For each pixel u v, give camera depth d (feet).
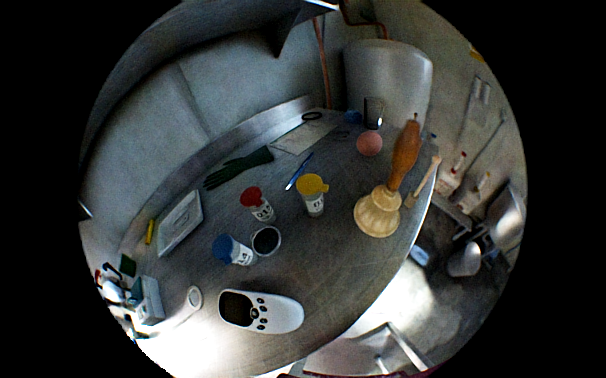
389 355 0.883
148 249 0.743
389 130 1.144
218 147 1.331
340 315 0.376
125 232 0.644
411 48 0.554
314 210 0.647
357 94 1.573
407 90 1.029
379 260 0.490
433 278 1.842
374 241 0.553
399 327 1.396
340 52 1.505
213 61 0.722
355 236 0.594
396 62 0.802
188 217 0.885
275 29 0.714
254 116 1.428
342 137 1.071
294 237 0.657
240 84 1.098
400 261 0.453
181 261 0.640
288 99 1.614
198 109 0.960
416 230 0.515
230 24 0.392
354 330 1.499
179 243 0.747
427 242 2.529
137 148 0.608
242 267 0.590
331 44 1.308
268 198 0.862
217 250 0.428
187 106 0.853
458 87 0.913
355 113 1.246
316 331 0.343
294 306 0.395
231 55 0.792
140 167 0.714
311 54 1.305
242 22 0.434
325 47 1.310
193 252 0.682
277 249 0.583
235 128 1.352
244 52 0.848
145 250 0.738
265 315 0.369
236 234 0.728
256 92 1.282
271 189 0.909
